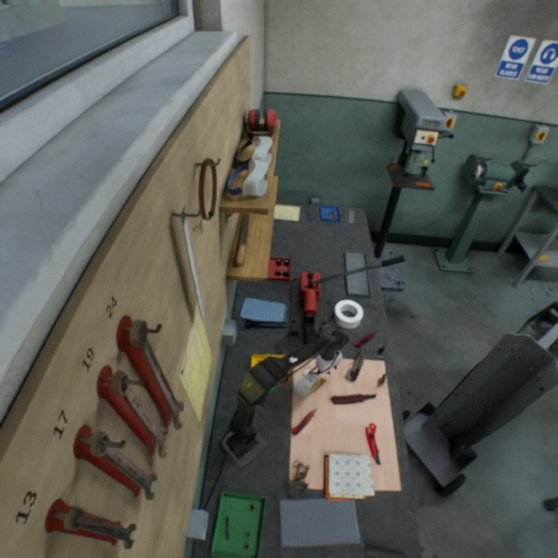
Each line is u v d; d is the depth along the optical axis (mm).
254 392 948
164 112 486
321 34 2143
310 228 2106
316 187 3038
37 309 250
